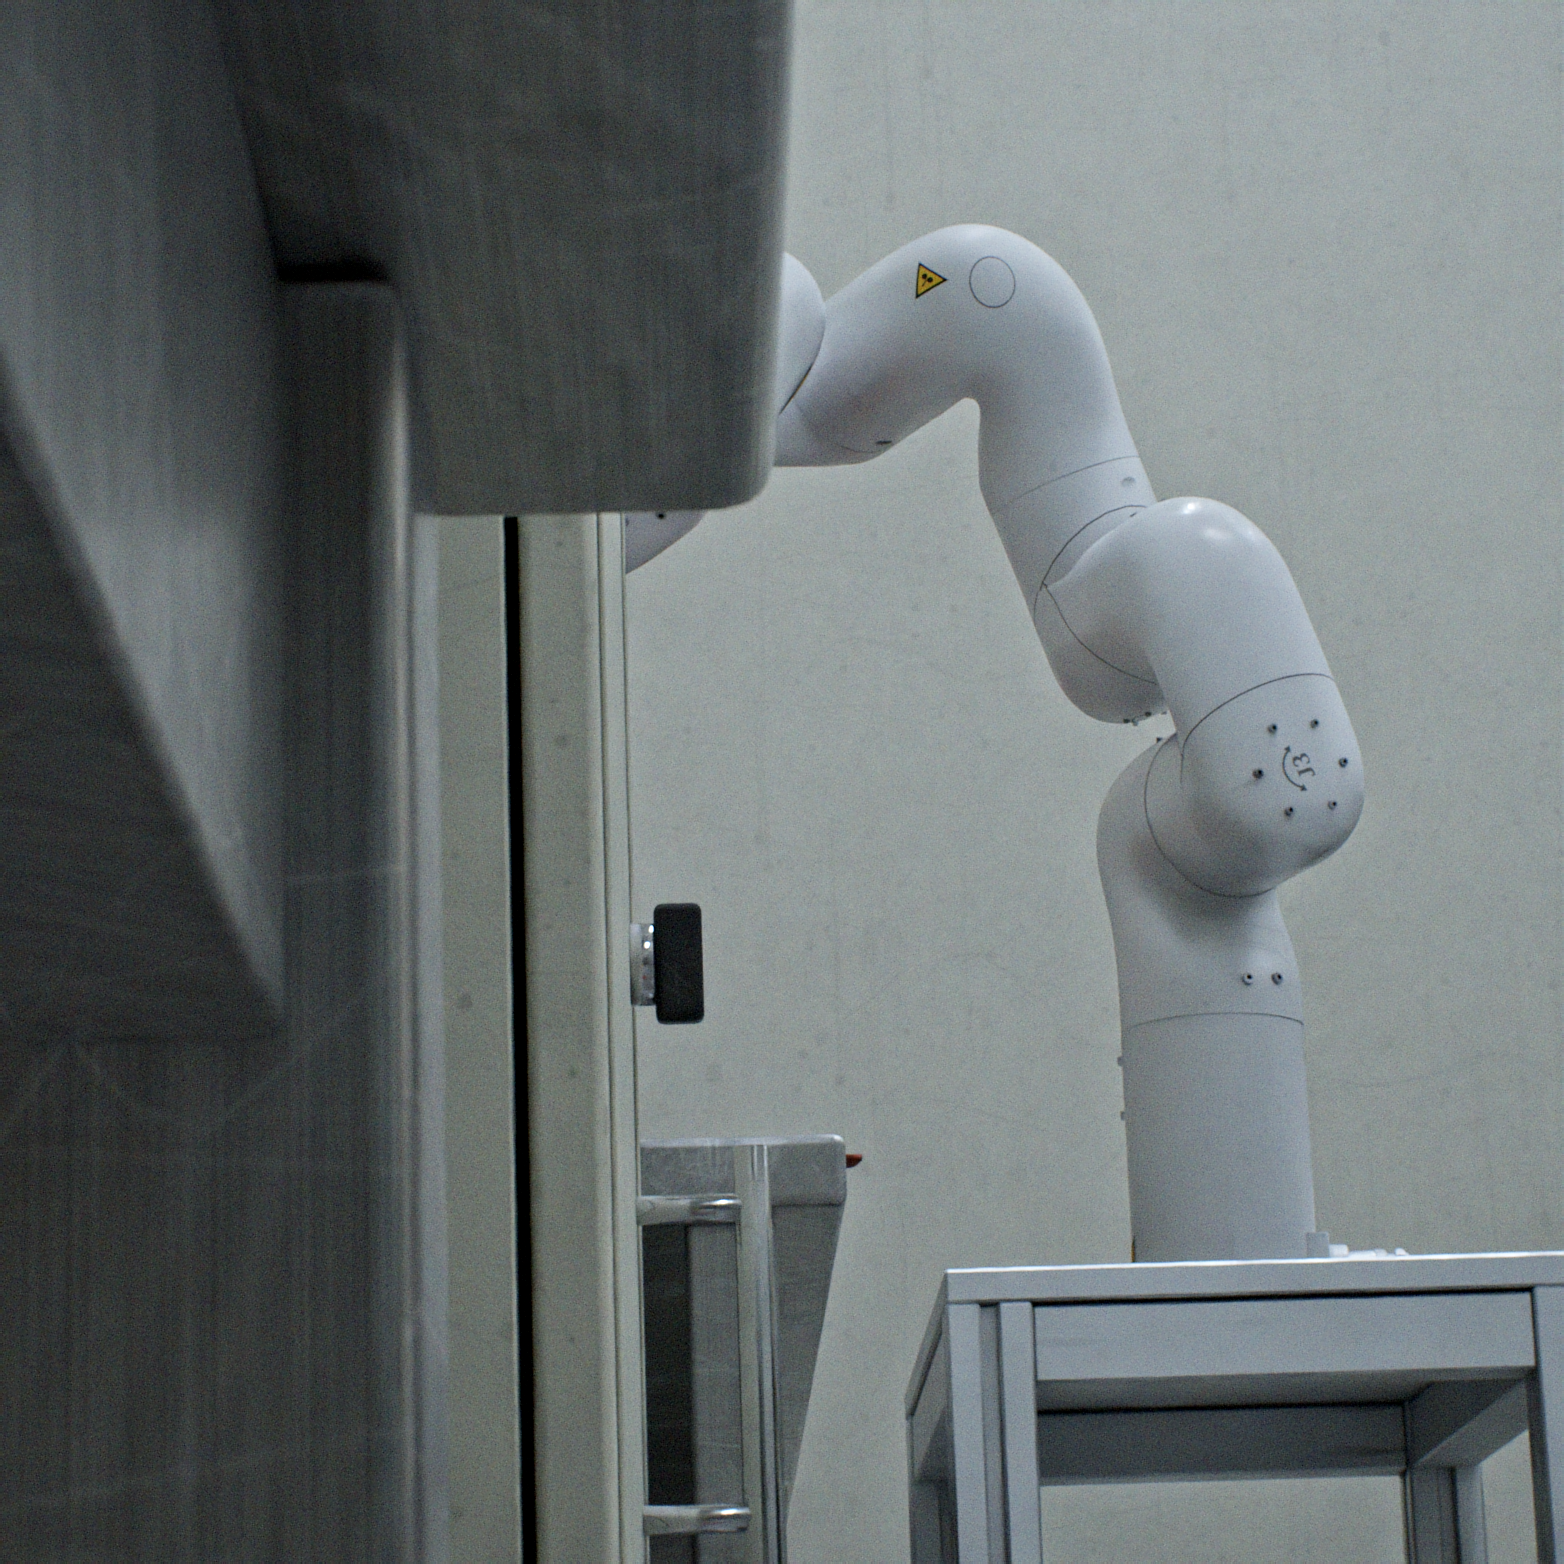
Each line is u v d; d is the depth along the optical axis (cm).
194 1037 28.1
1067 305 242.6
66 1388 27.6
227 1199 27.9
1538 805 335.2
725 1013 330.2
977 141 347.0
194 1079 28.1
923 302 239.6
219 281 25.1
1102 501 243.0
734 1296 161.7
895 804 334.2
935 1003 330.7
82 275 19.1
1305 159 347.2
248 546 26.5
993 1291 216.2
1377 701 336.9
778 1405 160.8
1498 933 332.8
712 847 333.2
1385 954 332.2
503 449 33.1
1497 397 342.8
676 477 33.8
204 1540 27.4
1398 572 339.3
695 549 338.7
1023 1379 215.2
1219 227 345.7
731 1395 160.8
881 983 331.0
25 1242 27.9
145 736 21.6
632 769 334.5
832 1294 325.4
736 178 28.4
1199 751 234.3
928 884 332.8
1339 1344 216.1
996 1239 326.6
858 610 337.8
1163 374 342.7
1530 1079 330.2
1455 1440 243.3
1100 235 345.3
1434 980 331.8
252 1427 27.6
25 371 17.3
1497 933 332.8
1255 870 236.3
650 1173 160.2
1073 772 335.1
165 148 22.5
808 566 338.5
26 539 18.6
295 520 29.0
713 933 331.6
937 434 341.2
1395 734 336.3
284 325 29.3
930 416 246.1
